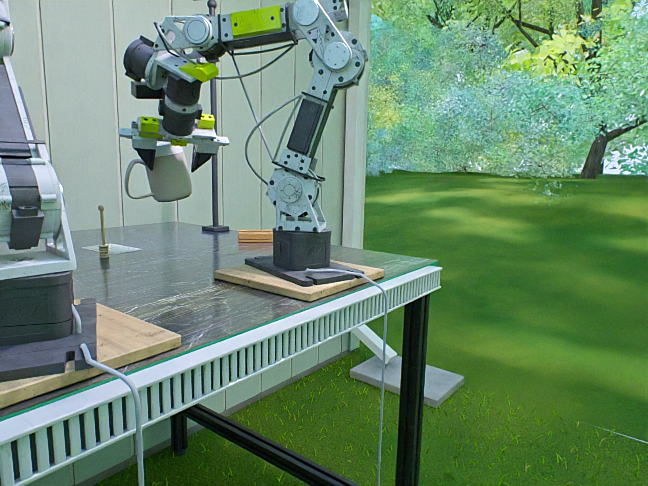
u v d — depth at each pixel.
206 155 0.932
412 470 1.077
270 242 1.218
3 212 0.436
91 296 0.698
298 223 0.790
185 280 0.806
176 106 0.819
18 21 1.211
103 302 0.670
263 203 1.977
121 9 1.415
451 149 10.709
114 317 0.563
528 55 9.306
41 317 0.456
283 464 1.347
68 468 1.454
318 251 0.807
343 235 2.417
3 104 0.510
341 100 2.312
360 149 2.343
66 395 0.407
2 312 0.440
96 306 0.604
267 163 1.967
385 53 11.504
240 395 2.004
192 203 1.697
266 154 1.957
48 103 1.289
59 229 0.487
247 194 1.900
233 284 0.787
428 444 1.786
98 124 1.402
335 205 2.375
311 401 2.074
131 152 1.493
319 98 0.753
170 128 0.852
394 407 2.055
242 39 0.778
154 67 0.789
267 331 0.578
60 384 0.413
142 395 0.433
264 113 1.921
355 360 2.543
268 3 1.868
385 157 9.745
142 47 0.800
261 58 1.874
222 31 0.765
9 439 0.346
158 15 1.510
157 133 0.854
